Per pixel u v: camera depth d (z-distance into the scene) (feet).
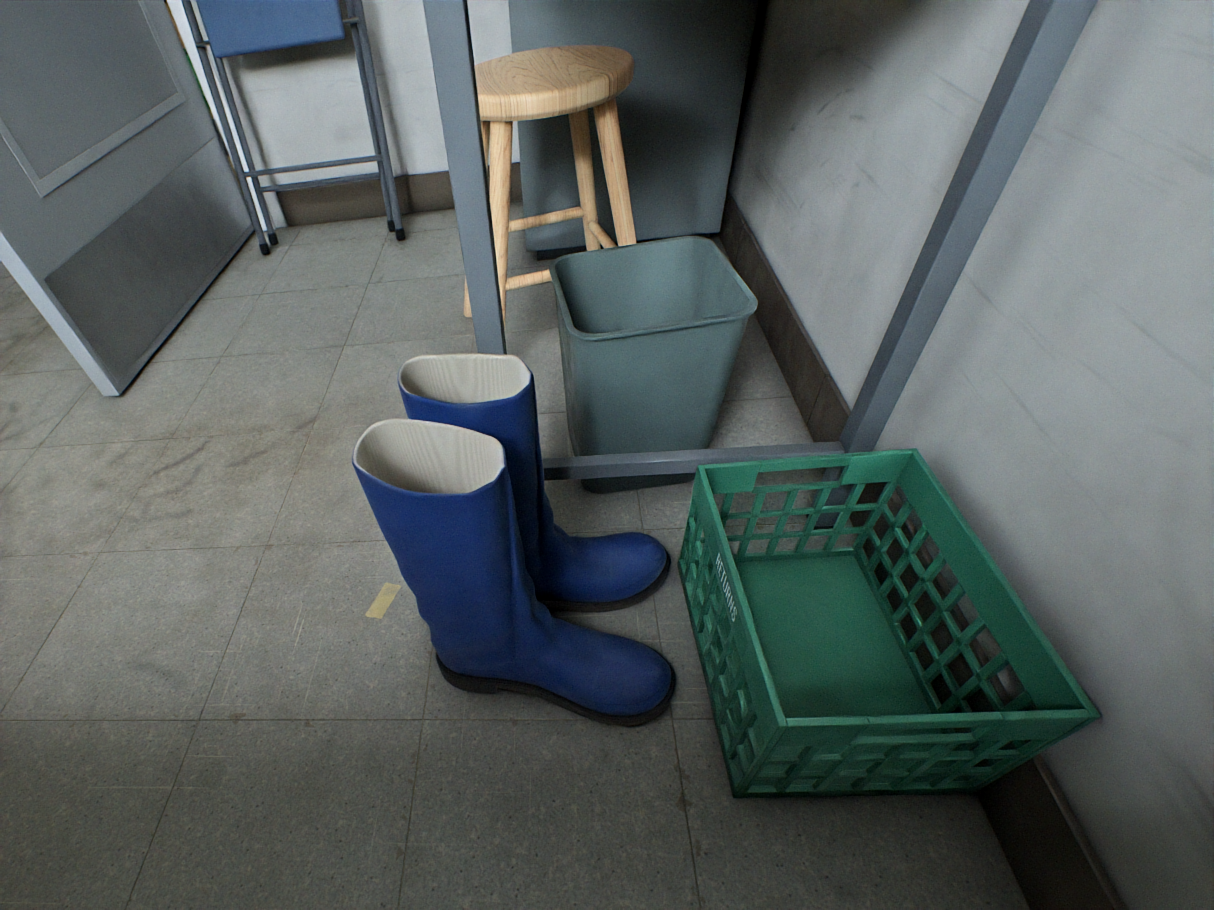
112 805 2.288
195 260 5.078
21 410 4.314
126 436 3.926
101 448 3.872
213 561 3.075
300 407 3.895
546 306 4.353
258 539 3.140
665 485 3.020
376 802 2.171
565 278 2.801
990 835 1.869
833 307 2.880
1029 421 1.704
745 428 3.233
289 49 4.933
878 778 1.997
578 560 2.447
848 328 2.740
